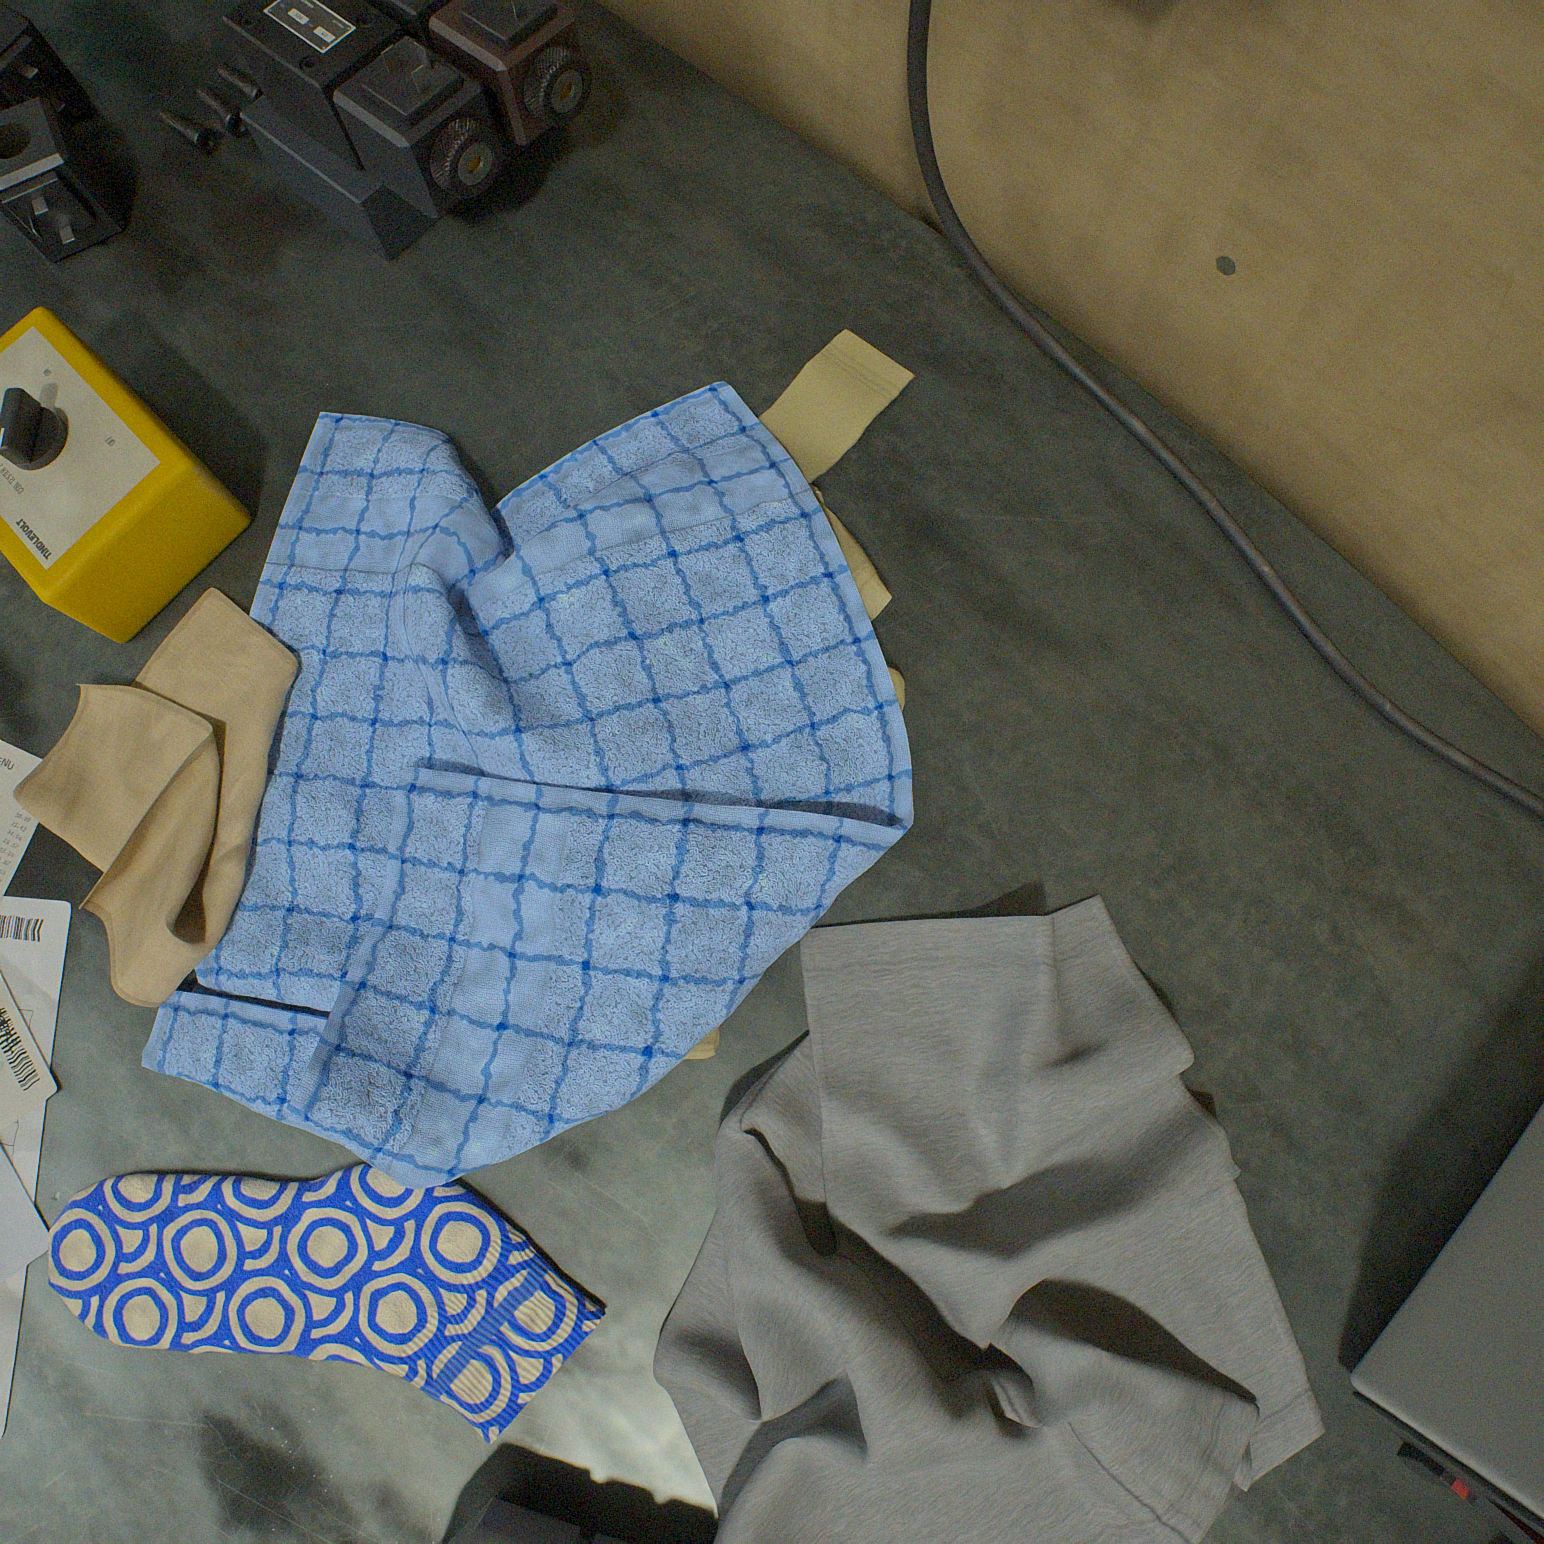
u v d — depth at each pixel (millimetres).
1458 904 371
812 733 367
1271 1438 325
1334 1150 351
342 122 365
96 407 349
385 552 388
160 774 371
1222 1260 340
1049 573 397
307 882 358
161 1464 320
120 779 370
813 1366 316
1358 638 394
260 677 373
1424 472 354
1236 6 272
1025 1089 333
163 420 408
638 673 361
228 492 376
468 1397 322
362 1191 336
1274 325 356
